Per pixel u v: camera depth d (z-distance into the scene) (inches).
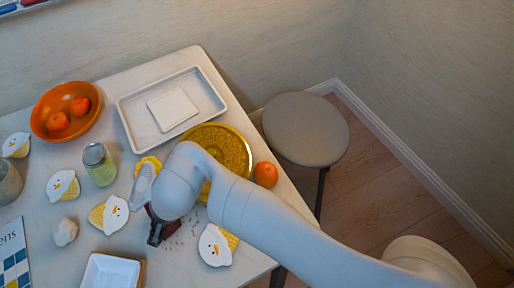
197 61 46.03
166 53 48.95
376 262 13.20
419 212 53.43
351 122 67.05
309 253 14.54
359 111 66.63
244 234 16.60
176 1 44.42
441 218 52.46
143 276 27.51
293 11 54.50
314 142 46.41
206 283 26.69
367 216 53.80
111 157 33.18
